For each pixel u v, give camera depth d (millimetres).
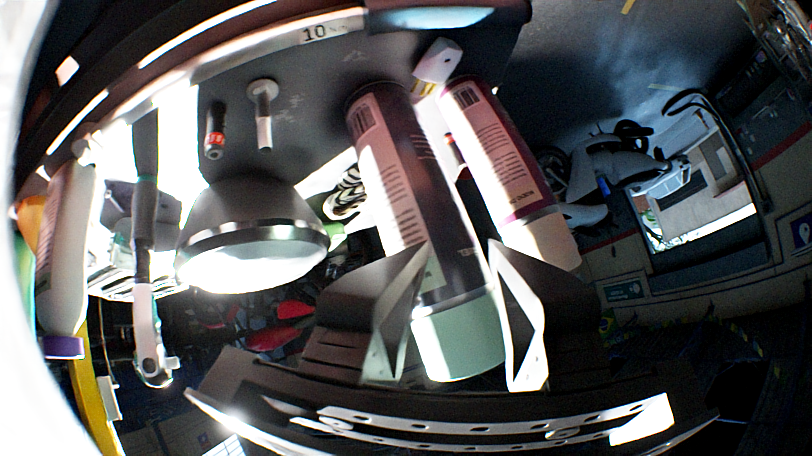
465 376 140
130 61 63
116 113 102
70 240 97
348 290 82
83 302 100
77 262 102
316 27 120
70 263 94
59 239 86
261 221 194
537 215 181
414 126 192
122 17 204
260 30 114
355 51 170
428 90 226
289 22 116
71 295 88
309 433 6560
